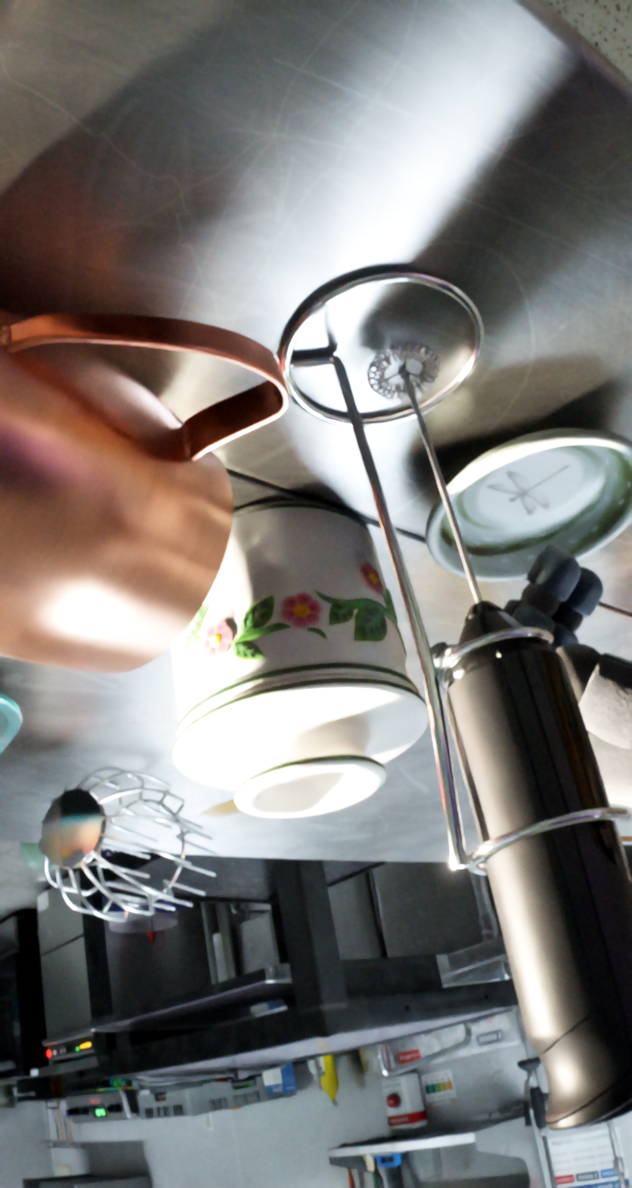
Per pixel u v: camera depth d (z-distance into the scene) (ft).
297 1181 10.315
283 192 0.761
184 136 0.694
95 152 0.691
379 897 7.620
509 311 0.929
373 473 0.849
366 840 2.632
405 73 0.672
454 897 6.946
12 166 0.685
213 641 1.058
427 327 0.933
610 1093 0.512
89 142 0.682
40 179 0.703
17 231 0.743
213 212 0.767
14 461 0.658
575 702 0.689
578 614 1.074
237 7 0.600
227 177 0.737
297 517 1.132
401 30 0.636
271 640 1.032
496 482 1.146
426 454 1.119
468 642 0.709
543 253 0.864
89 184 0.717
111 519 0.718
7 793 1.862
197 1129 12.268
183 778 1.937
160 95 0.657
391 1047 9.606
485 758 0.666
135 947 11.988
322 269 0.845
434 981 4.634
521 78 0.686
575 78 0.688
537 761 0.642
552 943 0.578
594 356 1.008
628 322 0.966
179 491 0.779
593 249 0.866
